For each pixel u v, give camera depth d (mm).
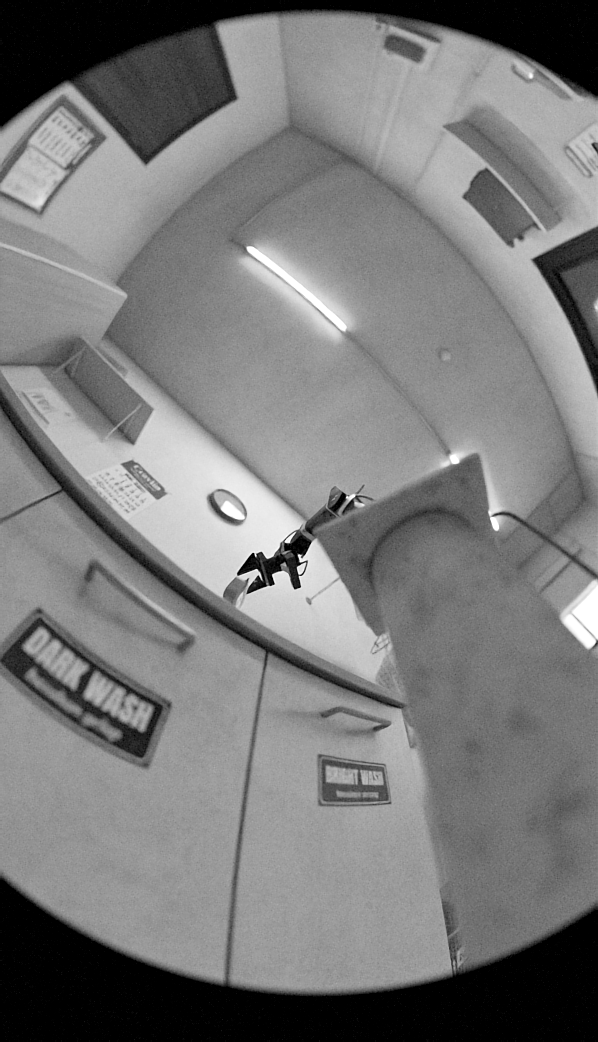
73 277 572
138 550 278
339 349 1810
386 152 793
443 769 86
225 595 644
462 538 223
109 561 243
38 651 116
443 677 127
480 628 133
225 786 148
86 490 255
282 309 1670
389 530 293
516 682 91
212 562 1066
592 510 2161
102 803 66
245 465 2172
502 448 2121
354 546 301
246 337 1751
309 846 124
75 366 924
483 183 573
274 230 1366
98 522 262
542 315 1274
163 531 951
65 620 157
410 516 287
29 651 109
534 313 1331
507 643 113
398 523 290
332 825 159
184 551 976
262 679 300
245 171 1047
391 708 430
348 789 218
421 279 1546
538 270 970
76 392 943
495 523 2375
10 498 161
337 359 1842
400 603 209
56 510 213
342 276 1560
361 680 418
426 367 1856
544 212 509
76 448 783
